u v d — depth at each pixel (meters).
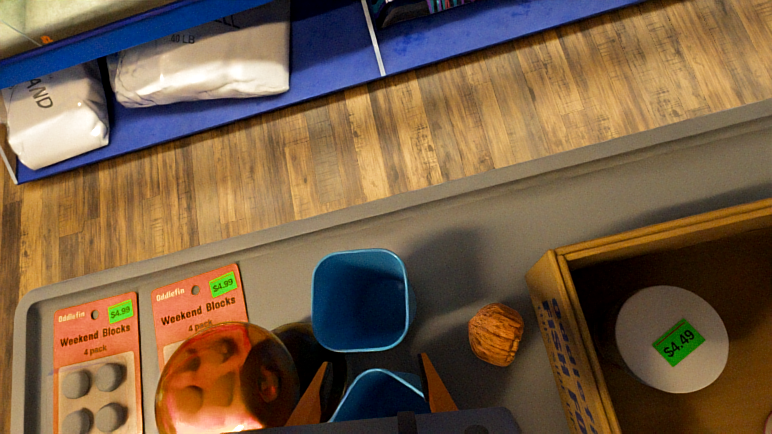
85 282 0.432
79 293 0.439
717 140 0.368
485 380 0.356
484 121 1.257
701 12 1.218
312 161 1.326
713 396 0.322
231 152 1.386
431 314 0.376
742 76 1.156
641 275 0.350
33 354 0.433
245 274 0.416
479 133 1.251
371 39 1.337
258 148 1.371
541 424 0.341
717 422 0.318
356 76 1.315
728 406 0.319
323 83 1.330
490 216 0.387
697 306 0.271
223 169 1.376
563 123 1.213
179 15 1.154
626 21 1.251
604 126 1.191
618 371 0.337
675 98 1.174
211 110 1.381
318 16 1.393
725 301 0.335
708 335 0.267
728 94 1.152
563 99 1.230
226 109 1.372
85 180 1.463
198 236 1.335
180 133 1.382
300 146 1.346
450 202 0.395
